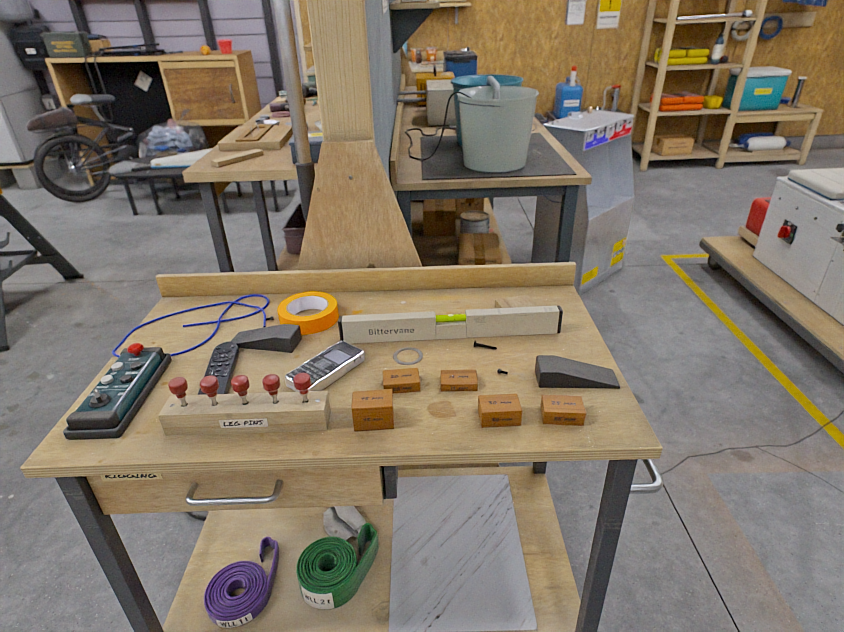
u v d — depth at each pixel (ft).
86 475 2.535
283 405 2.619
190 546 5.278
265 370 3.087
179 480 2.724
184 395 2.603
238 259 10.985
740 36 14.990
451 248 9.433
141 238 12.078
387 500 4.461
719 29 15.011
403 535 4.163
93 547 2.897
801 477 5.811
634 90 15.689
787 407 6.754
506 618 3.602
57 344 8.445
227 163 6.134
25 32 14.405
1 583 5.025
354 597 3.760
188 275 3.802
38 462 2.527
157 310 3.718
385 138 4.920
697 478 5.826
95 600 4.847
